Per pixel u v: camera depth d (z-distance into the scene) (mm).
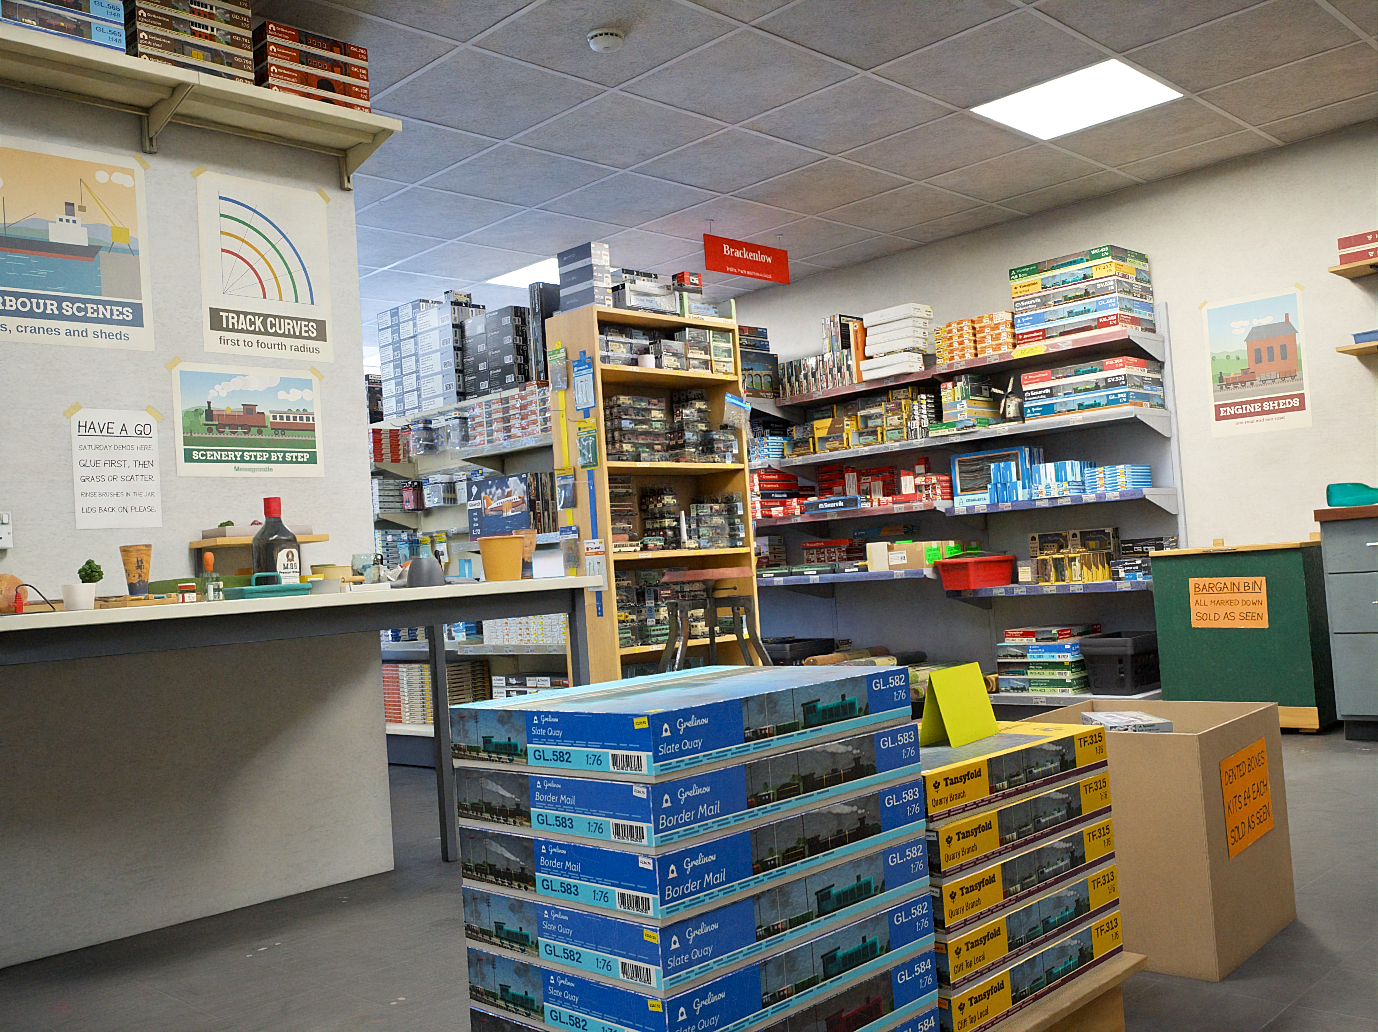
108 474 3108
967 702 2006
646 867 1338
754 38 3876
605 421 4936
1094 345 5637
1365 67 4485
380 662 3610
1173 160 5428
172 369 3243
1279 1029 1998
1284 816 2557
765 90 4306
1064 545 5940
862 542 6836
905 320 6205
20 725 2923
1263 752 2488
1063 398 5622
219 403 3326
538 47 3831
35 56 2882
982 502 6015
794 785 1498
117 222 3173
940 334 6087
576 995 1426
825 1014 1507
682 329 5011
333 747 3484
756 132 4708
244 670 3319
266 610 2576
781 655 6429
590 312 4636
